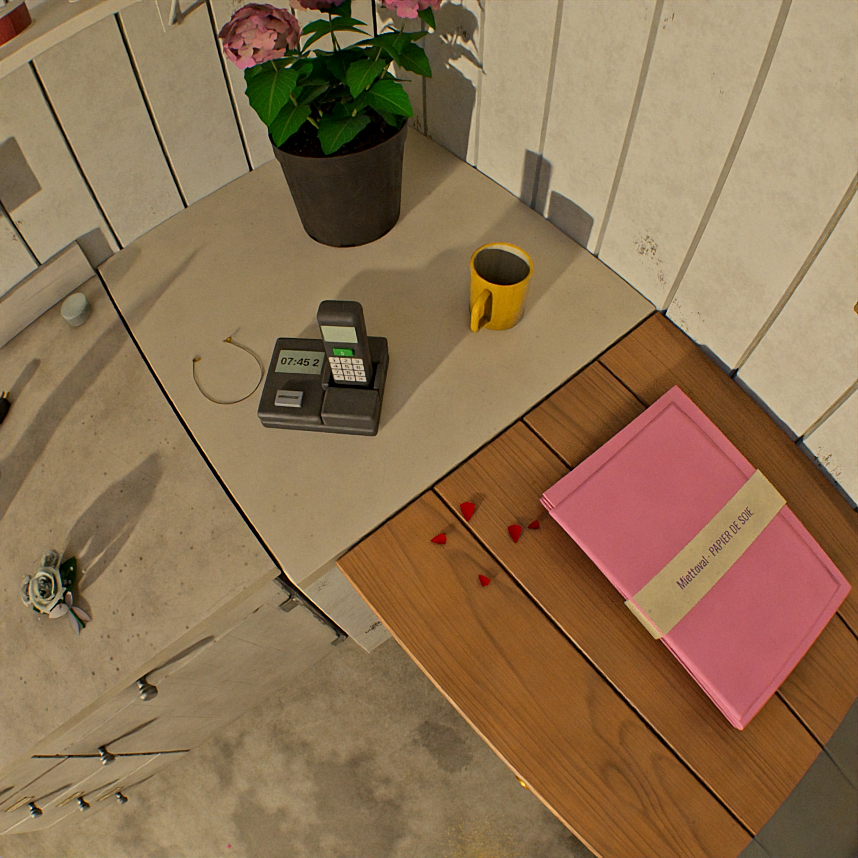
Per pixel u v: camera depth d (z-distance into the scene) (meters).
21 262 0.767
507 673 0.615
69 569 0.658
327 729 1.384
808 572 0.620
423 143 1.003
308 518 0.695
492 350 0.795
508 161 0.890
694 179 0.622
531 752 0.574
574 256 0.873
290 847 1.234
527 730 0.586
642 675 0.608
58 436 0.746
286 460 0.728
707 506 0.663
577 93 0.674
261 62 0.546
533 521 0.691
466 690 0.607
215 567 0.668
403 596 0.654
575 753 0.572
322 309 0.605
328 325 0.612
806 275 0.568
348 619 1.038
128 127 0.740
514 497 0.704
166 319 0.831
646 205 0.719
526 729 0.586
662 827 0.525
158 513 0.697
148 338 0.816
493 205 0.923
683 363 0.787
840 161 0.436
